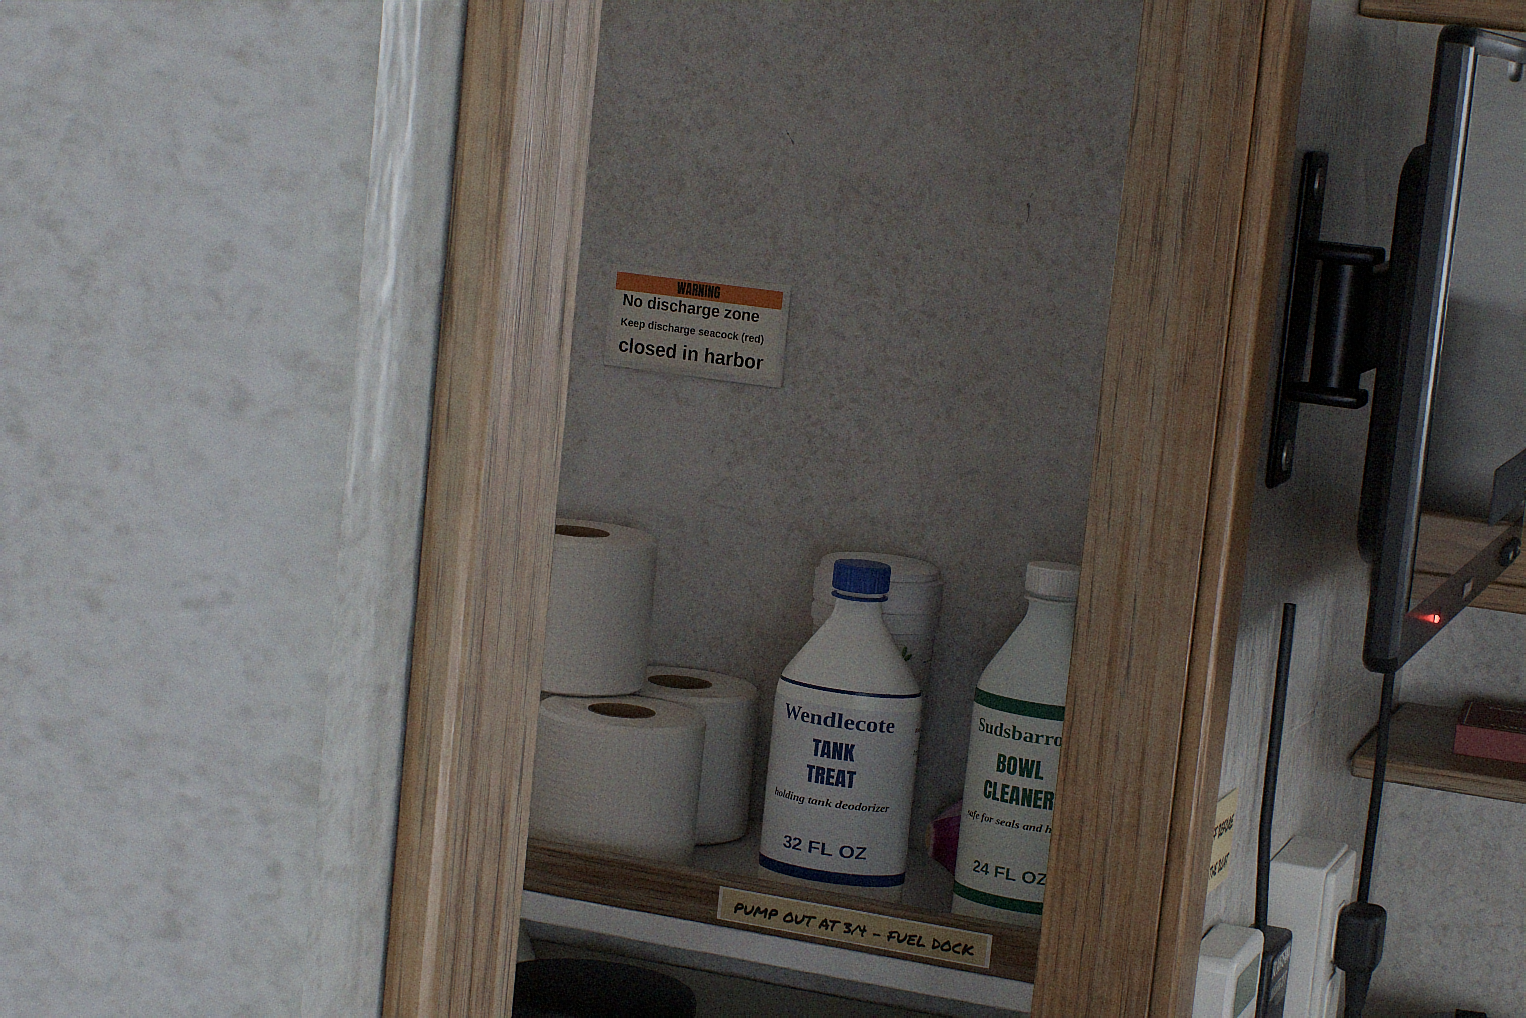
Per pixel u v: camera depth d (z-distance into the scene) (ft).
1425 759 6.629
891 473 7.571
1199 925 5.113
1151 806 4.998
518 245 2.305
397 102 2.196
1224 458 4.913
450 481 2.300
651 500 7.760
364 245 2.179
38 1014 2.311
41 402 2.264
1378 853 7.280
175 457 2.236
